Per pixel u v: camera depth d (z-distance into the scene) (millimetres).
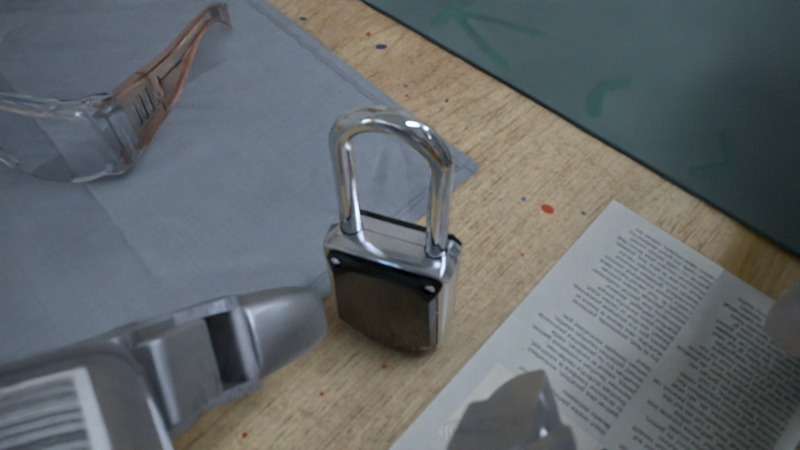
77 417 79
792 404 270
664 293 302
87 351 105
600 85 379
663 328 292
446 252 235
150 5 432
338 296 258
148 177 345
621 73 385
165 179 344
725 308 297
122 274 311
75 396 84
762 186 335
